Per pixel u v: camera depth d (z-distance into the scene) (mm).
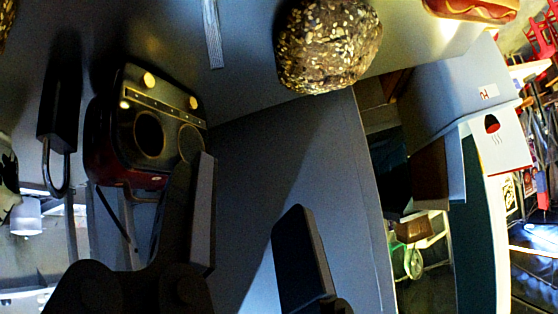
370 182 339
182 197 62
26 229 837
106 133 150
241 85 268
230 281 358
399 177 1954
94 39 131
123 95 155
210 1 119
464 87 411
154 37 159
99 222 435
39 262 1095
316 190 354
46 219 1271
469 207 809
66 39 114
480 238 731
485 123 550
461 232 897
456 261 960
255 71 249
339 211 343
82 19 109
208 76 233
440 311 2310
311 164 361
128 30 140
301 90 239
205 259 51
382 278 314
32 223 899
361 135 351
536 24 1521
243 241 364
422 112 586
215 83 249
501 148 501
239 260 360
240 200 374
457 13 152
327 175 354
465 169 812
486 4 141
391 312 302
